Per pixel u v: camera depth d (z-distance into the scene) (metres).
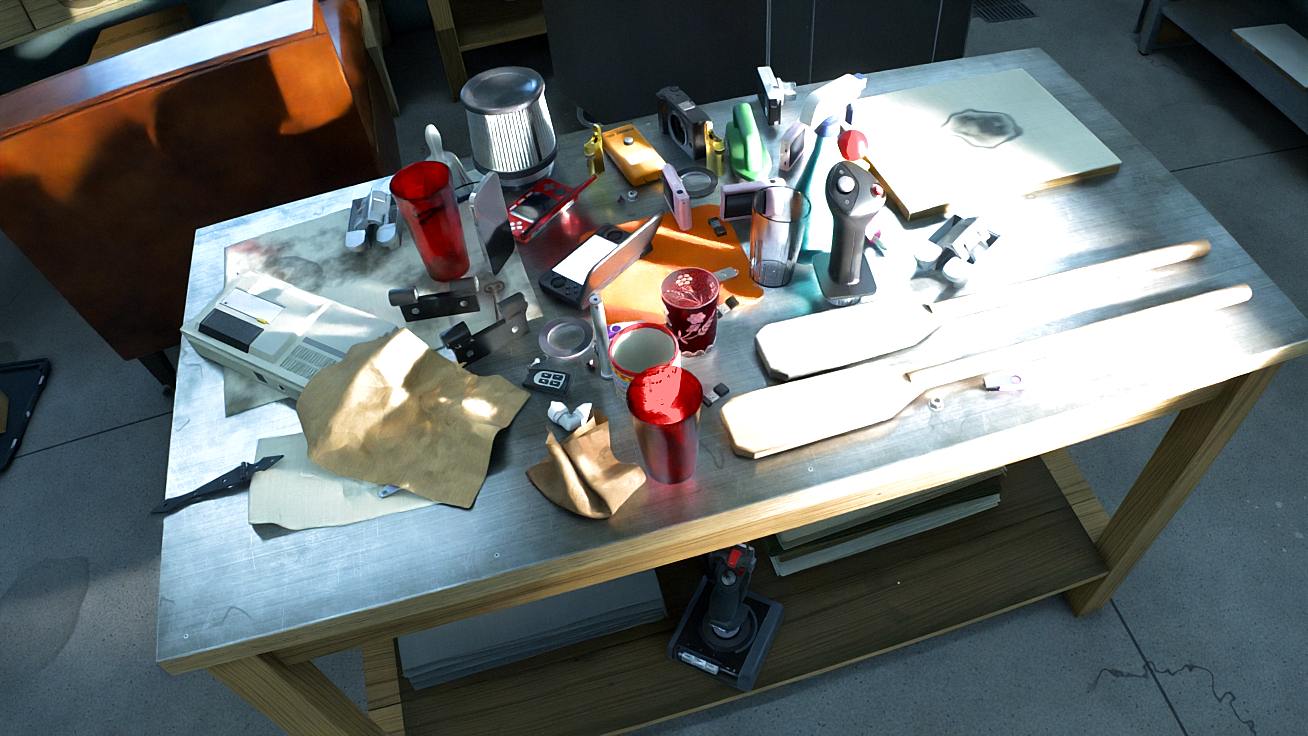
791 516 1.130
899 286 1.204
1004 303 1.160
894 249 1.250
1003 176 1.307
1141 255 1.184
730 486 1.026
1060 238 1.248
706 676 1.587
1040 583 1.650
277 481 1.068
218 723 1.794
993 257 1.230
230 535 1.025
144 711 1.815
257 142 1.760
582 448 1.003
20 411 2.383
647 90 2.388
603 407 1.107
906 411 1.075
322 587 0.976
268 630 0.946
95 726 1.794
